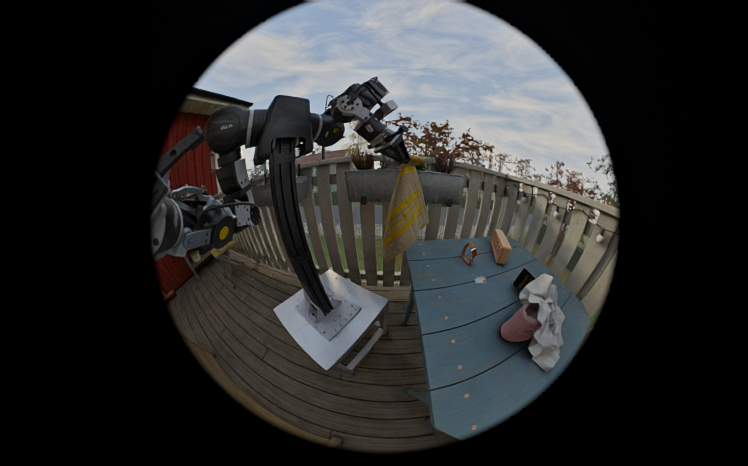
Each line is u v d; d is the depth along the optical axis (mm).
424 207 402
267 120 140
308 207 871
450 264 429
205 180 687
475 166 694
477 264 407
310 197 842
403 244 340
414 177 351
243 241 1085
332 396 211
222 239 100
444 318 239
